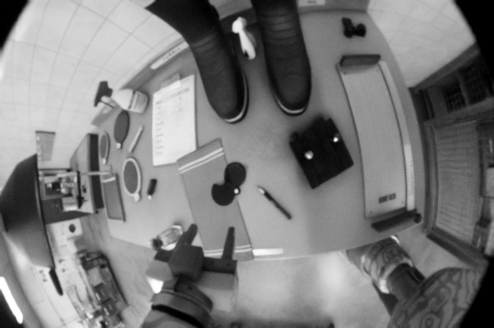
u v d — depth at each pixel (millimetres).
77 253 3107
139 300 2243
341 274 1068
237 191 408
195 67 458
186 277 128
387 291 289
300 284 1199
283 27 234
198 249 151
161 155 505
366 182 302
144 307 2211
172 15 189
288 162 374
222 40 289
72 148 869
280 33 243
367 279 965
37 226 56
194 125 456
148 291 2028
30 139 352
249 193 409
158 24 315
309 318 1150
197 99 455
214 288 124
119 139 600
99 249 2824
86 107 525
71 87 340
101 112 614
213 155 437
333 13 296
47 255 61
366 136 298
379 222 279
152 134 521
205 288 124
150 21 291
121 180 619
